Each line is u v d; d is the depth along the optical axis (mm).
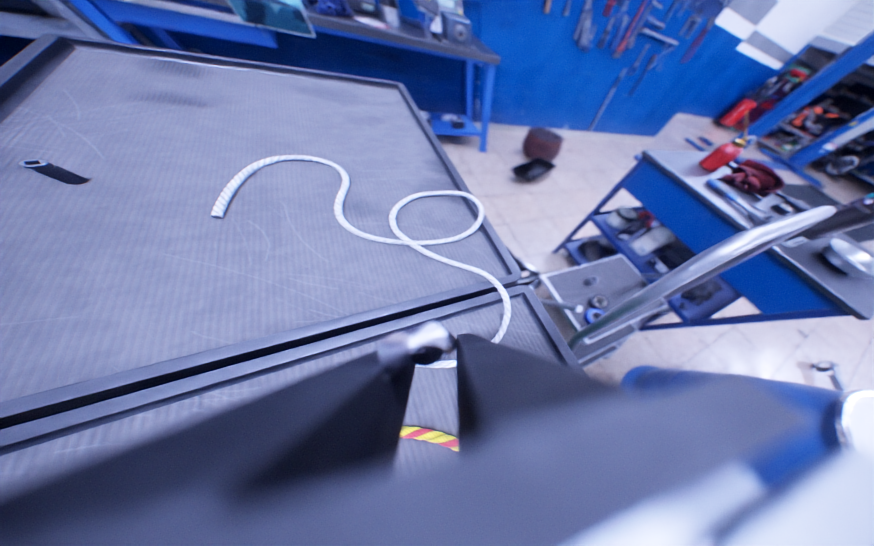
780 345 1521
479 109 2078
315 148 303
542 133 1994
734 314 1590
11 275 153
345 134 338
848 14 4054
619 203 2116
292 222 229
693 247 688
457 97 1923
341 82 429
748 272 591
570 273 619
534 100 2184
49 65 268
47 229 173
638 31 1913
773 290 559
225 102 312
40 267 159
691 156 785
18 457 114
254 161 263
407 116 417
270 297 184
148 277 171
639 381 1014
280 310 181
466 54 1289
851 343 1739
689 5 1859
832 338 1715
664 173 683
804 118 5047
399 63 1575
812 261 527
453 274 241
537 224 1626
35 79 251
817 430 483
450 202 308
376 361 51
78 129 230
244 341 155
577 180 2173
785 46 4403
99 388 126
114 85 278
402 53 1530
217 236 202
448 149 1916
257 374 154
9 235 165
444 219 286
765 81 5155
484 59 1343
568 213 1806
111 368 139
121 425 128
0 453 113
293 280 197
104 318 152
